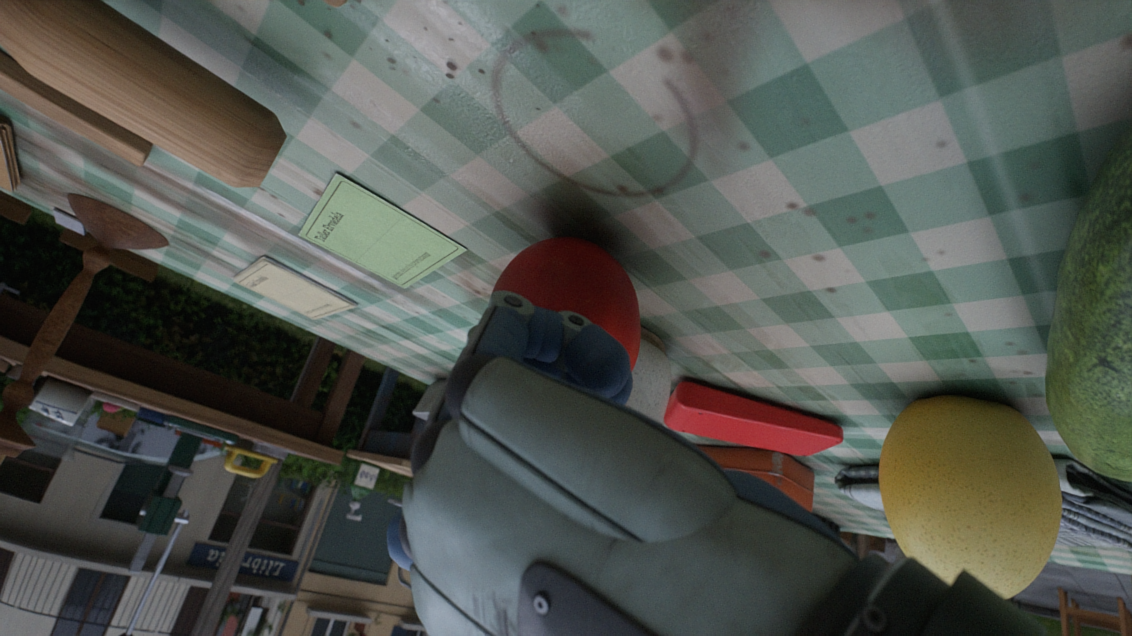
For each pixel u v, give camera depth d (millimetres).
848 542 3513
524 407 95
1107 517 347
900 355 253
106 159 281
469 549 96
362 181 234
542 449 92
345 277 352
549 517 93
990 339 221
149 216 343
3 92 242
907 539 263
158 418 1412
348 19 153
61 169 309
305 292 395
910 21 115
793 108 143
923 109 133
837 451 425
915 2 111
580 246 209
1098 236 117
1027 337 212
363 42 160
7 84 216
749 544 84
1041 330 205
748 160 165
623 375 134
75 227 397
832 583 81
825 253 197
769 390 340
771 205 181
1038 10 106
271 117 175
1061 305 142
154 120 155
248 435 1270
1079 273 127
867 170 156
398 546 154
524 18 139
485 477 97
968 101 128
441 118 183
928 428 262
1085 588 5785
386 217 258
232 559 1597
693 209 194
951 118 133
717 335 285
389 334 451
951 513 243
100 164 288
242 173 170
